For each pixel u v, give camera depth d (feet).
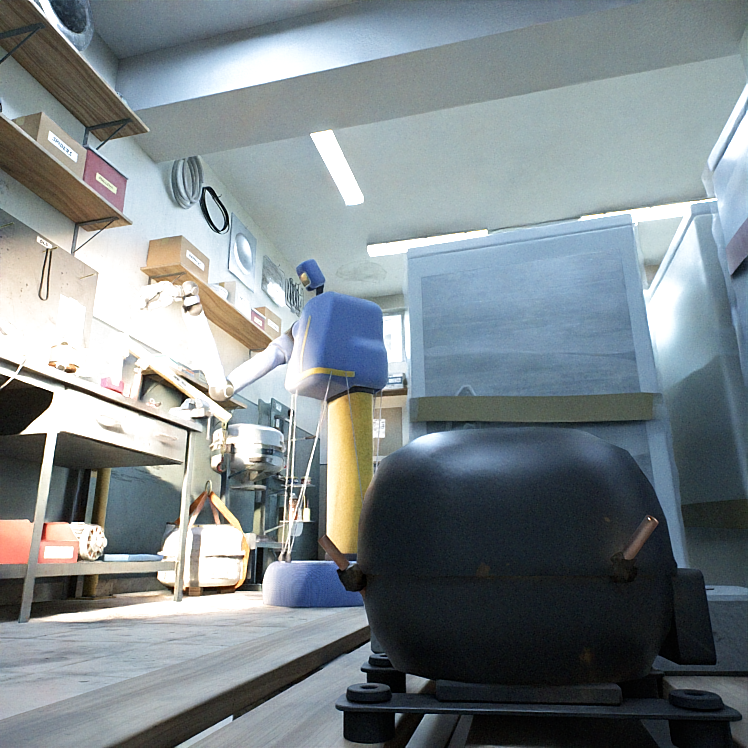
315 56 11.358
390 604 1.031
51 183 9.878
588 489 1.004
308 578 8.272
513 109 14.303
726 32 10.440
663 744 2.246
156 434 9.028
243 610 7.842
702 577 1.055
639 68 11.205
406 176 16.814
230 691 1.336
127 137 12.847
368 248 20.368
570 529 0.974
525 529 0.978
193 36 12.247
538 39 10.562
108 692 1.303
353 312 9.876
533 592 0.954
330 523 9.653
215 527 11.108
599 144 15.541
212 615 7.204
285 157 15.984
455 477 1.038
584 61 11.039
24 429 7.345
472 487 1.021
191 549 10.703
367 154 15.882
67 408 7.350
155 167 13.799
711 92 13.808
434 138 15.285
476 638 0.959
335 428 9.986
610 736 0.970
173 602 9.253
